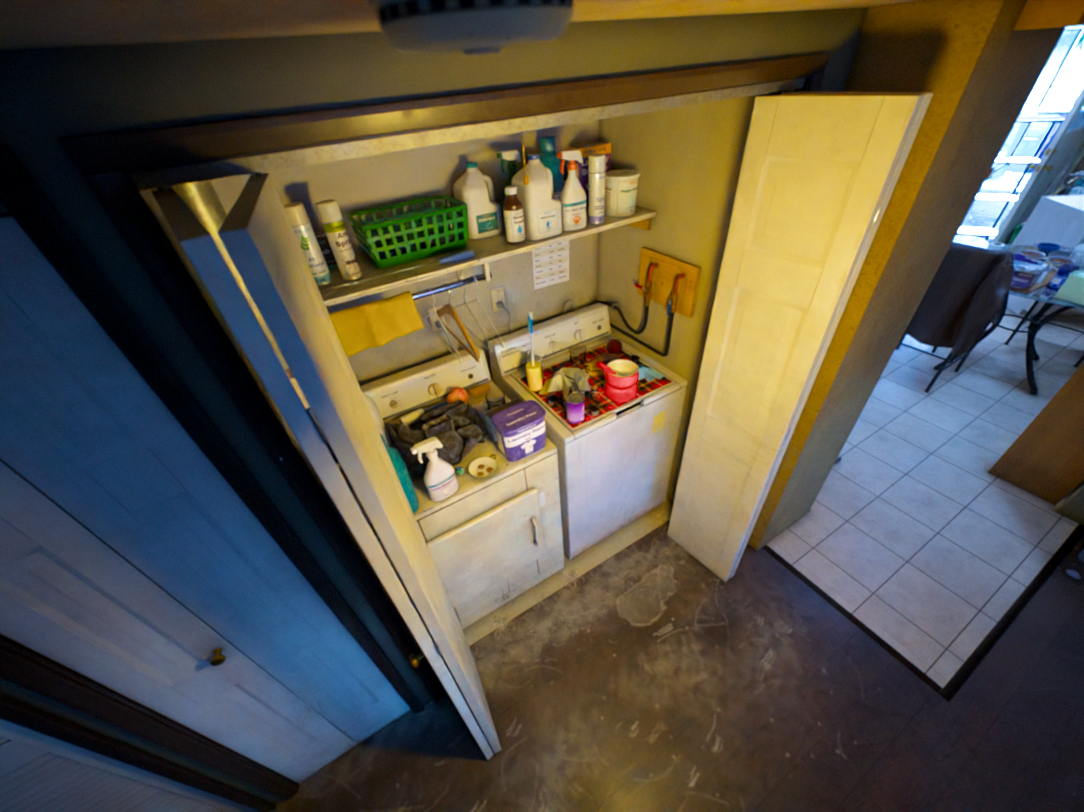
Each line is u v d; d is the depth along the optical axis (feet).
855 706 5.679
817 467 6.774
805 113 3.474
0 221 1.820
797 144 3.610
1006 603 6.554
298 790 5.395
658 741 5.535
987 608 6.517
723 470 5.989
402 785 5.369
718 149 4.865
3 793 3.311
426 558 4.217
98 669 3.145
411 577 2.778
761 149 3.841
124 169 1.884
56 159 1.787
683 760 5.369
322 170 4.843
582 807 5.097
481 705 4.653
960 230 17.317
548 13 0.789
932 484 8.355
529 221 5.196
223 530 3.094
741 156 4.673
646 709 5.813
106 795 3.841
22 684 2.817
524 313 7.317
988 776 5.063
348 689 4.950
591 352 7.235
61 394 2.235
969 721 5.475
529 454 5.415
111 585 2.873
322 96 2.121
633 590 7.115
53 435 2.301
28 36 1.331
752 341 4.760
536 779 5.325
